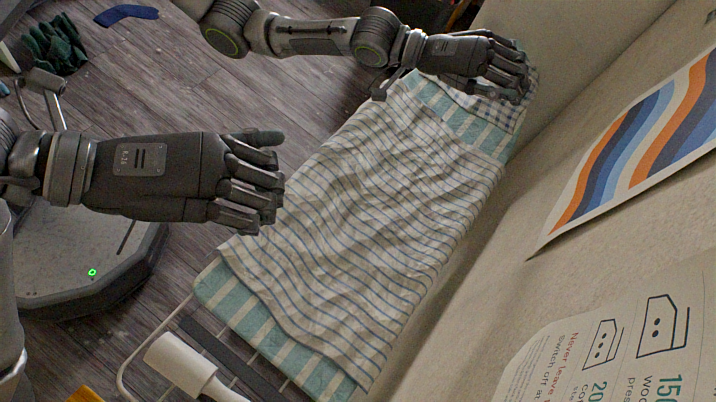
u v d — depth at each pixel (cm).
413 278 88.4
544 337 42.9
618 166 59.3
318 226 89.3
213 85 204.2
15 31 194.1
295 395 153.8
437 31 201.7
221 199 180.0
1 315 42.5
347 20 78.8
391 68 228.3
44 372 142.1
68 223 138.0
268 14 87.4
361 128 102.4
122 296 147.9
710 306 26.9
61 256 133.4
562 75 132.8
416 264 90.1
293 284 82.9
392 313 84.4
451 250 93.6
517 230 83.5
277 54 89.1
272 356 76.6
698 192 38.8
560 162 91.9
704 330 26.4
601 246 47.6
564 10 120.9
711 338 25.8
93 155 38.4
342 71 225.6
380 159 100.2
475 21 137.4
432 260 90.9
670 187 43.7
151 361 69.6
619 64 111.8
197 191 39.8
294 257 85.3
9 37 192.2
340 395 76.3
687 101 54.3
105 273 133.8
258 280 81.8
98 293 134.0
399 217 94.4
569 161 85.8
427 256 91.2
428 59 74.9
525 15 127.6
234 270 81.6
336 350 79.2
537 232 71.3
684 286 29.3
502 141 110.8
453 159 104.8
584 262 48.4
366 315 83.3
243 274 81.6
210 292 79.1
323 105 213.2
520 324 51.9
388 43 76.2
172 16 216.8
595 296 41.4
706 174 39.8
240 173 42.6
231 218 41.5
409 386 75.6
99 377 144.3
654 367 27.8
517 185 117.0
